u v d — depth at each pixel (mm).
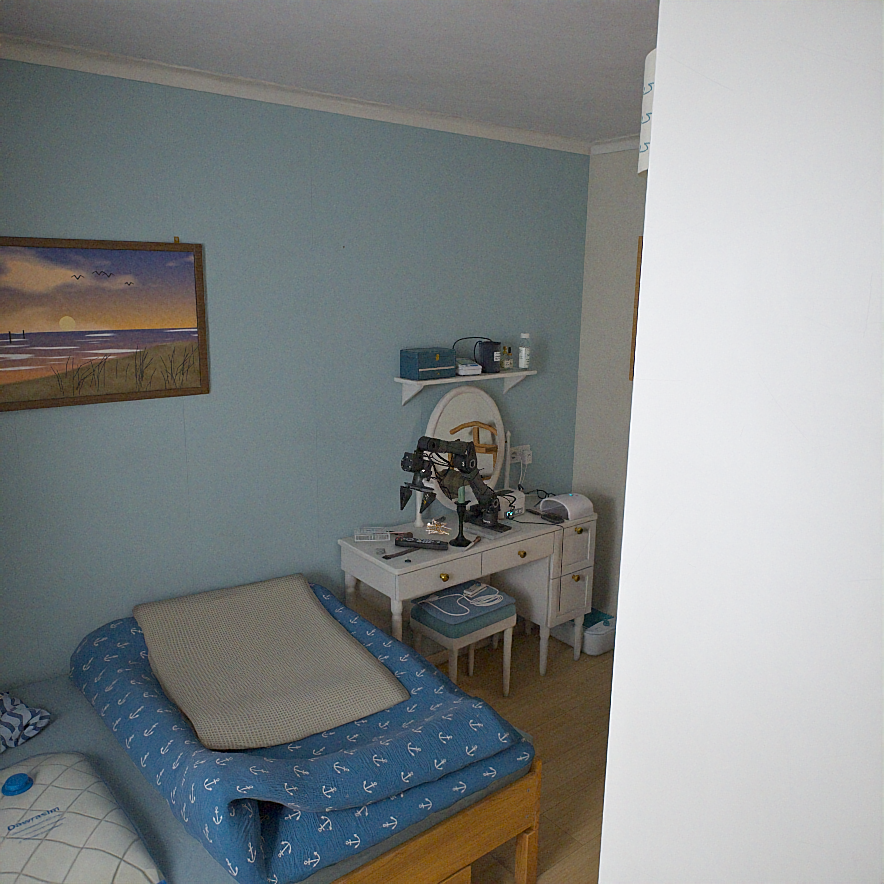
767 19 269
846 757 278
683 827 341
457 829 2073
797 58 262
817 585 279
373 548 3067
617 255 3672
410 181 3102
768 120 273
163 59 2352
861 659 270
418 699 2273
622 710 361
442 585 3015
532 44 2143
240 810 1663
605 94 2715
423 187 3147
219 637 2596
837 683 278
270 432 2905
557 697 3399
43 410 2395
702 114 292
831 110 256
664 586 333
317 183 2846
